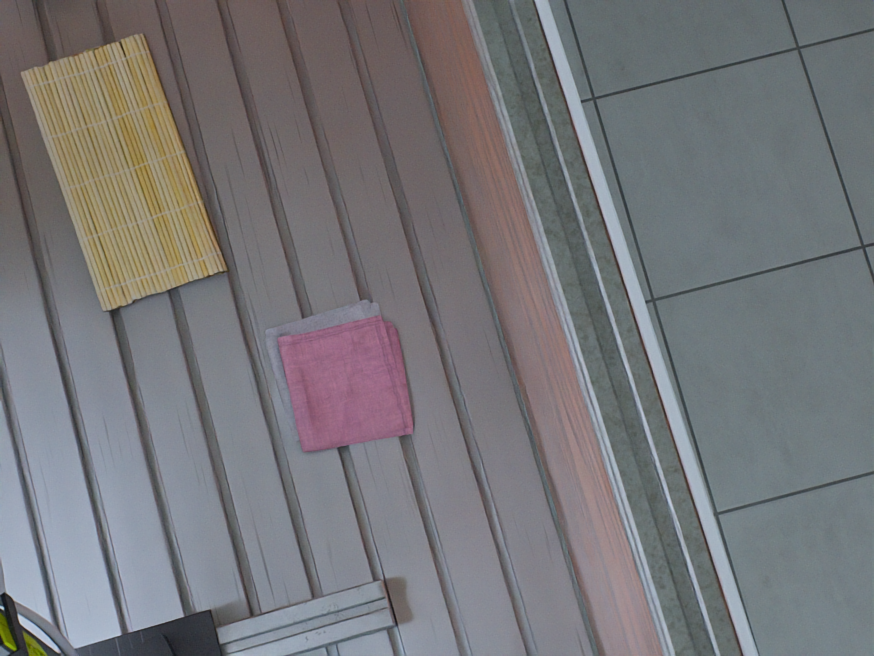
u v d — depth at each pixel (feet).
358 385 4.502
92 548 4.429
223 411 4.514
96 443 4.493
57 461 4.482
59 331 4.604
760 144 7.116
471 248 4.621
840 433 6.832
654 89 7.172
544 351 3.618
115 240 4.592
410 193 4.657
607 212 2.337
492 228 4.019
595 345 2.293
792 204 7.055
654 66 7.196
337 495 4.463
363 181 4.664
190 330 4.565
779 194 7.065
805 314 6.946
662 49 7.214
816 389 6.873
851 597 6.680
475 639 4.377
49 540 4.433
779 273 6.986
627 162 7.096
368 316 4.565
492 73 2.387
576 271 2.319
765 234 7.025
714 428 6.835
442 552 4.433
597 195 2.345
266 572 4.415
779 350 6.911
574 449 3.567
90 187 4.630
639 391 2.278
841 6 7.262
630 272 2.317
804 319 6.941
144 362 4.545
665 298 6.960
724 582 2.220
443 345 4.598
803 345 6.916
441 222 4.637
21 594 4.401
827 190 7.070
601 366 2.286
